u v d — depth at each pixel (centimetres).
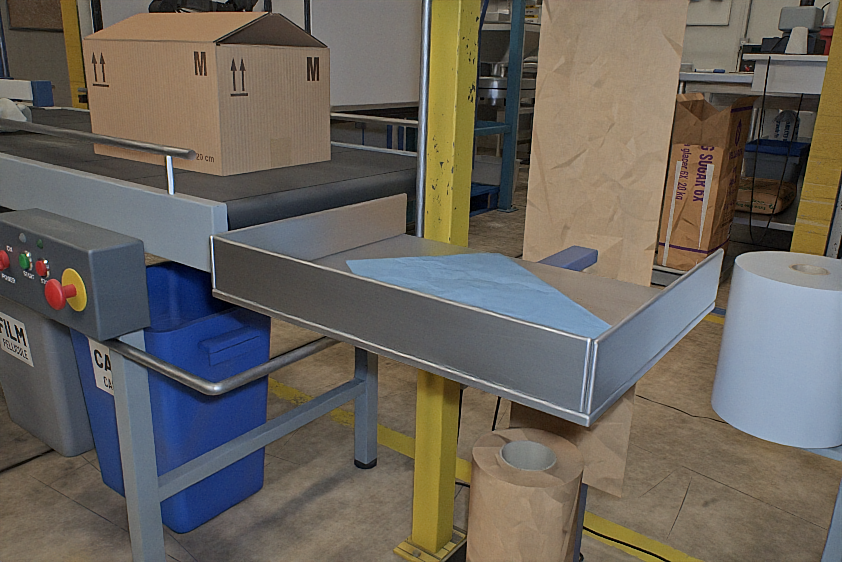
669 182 292.5
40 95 219.1
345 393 153.3
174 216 91.0
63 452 165.3
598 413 52.4
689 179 286.6
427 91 107.4
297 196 98.5
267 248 80.4
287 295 68.4
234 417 143.1
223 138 107.0
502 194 445.9
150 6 262.0
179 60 107.8
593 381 50.3
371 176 112.7
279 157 117.3
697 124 280.8
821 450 85.4
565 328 67.2
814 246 249.3
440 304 57.0
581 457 99.8
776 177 392.9
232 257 72.2
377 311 61.5
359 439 164.0
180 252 92.1
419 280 80.1
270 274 69.2
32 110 203.6
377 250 92.5
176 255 92.8
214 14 115.8
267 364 92.4
